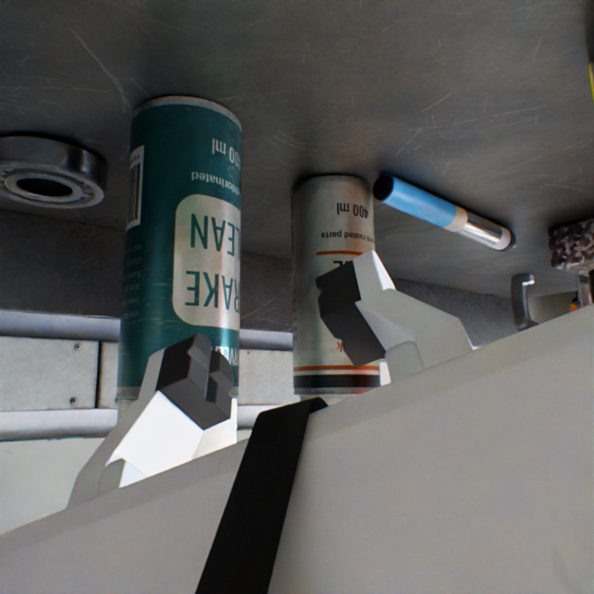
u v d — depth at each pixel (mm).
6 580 86
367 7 220
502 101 291
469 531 54
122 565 75
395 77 269
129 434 112
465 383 66
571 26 232
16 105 292
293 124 315
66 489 466
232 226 287
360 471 65
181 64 257
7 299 444
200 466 82
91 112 300
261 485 68
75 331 516
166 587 69
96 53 248
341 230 377
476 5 219
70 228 484
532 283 712
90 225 496
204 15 224
